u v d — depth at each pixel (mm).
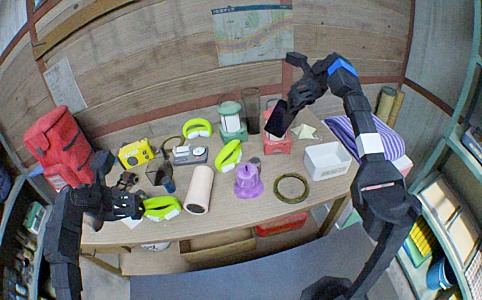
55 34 377
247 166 538
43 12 270
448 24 426
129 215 279
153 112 817
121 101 732
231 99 880
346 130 830
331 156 679
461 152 412
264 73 831
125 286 918
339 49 810
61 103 601
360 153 273
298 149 734
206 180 574
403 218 184
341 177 601
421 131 967
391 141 730
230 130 746
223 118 717
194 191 529
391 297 329
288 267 498
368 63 891
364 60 874
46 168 490
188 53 689
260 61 787
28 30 267
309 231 1054
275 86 885
